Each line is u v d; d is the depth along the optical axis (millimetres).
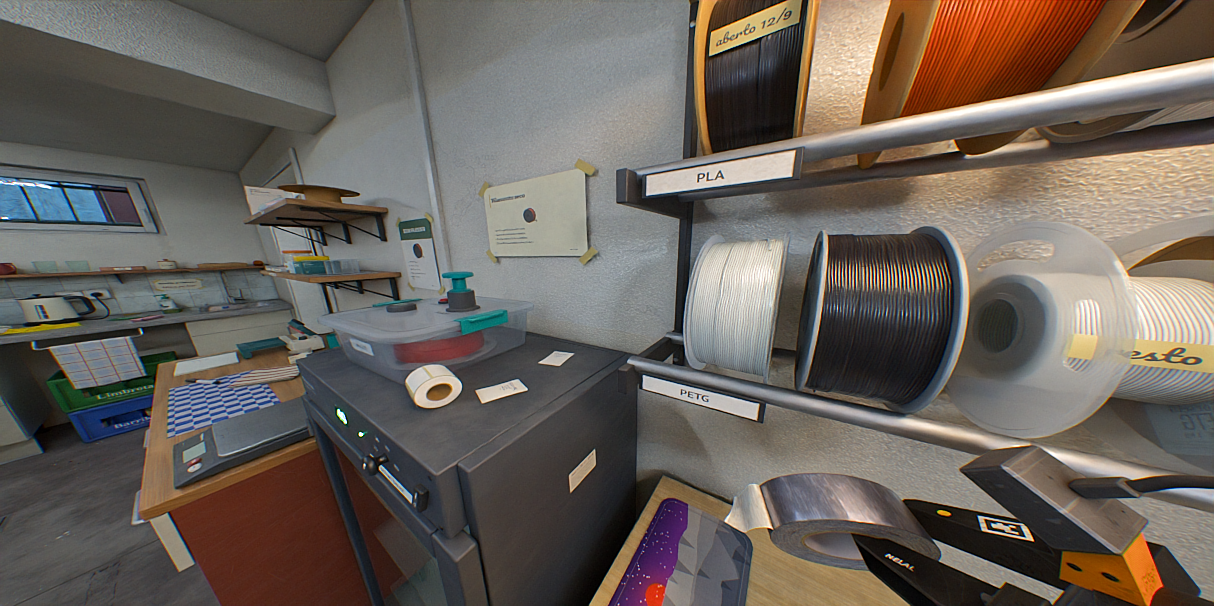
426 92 728
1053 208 260
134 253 1998
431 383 339
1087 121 187
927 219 304
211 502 544
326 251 1500
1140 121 164
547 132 550
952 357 161
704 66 209
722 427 489
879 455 375
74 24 667
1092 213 250
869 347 186
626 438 521
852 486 210
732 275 238
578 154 523
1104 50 131
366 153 990
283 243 2136
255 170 1974
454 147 717
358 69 890
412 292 1041
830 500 204
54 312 1707
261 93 905
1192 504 146
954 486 341
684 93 405
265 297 2522
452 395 359
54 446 1644
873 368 190
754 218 392
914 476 360
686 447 539
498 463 274
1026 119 148
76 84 1113
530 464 312
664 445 566
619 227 511
